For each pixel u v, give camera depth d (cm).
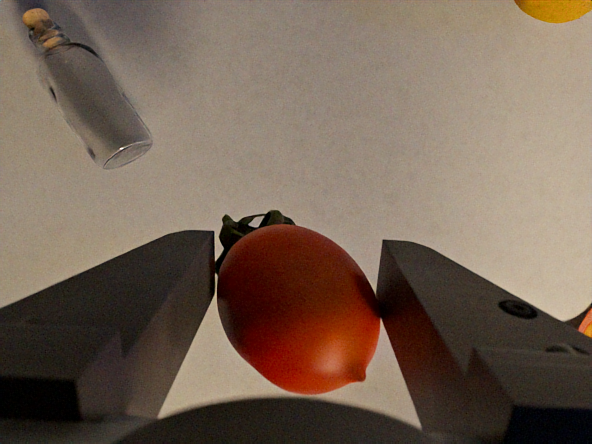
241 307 11.9
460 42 24.1
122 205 26.6
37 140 26.1
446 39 24.1
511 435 5.2
